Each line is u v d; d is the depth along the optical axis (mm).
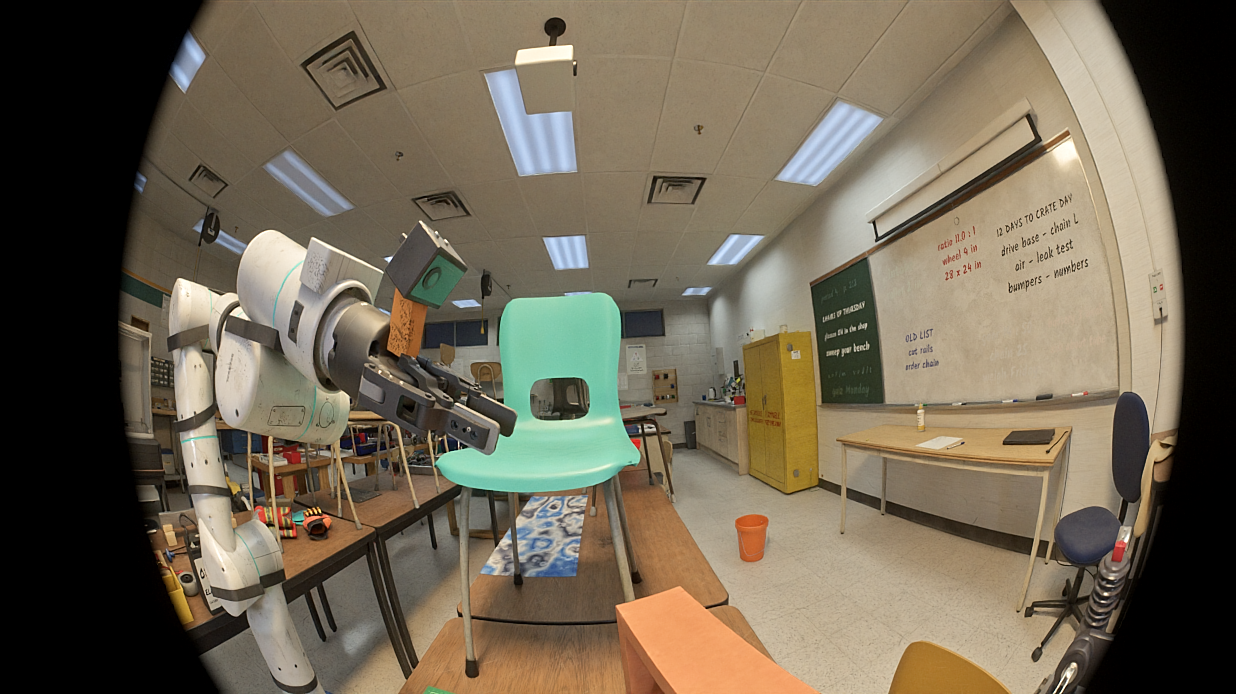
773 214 3770
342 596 1171
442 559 2130
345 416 316
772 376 3819
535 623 635
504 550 1011
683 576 857
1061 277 791
